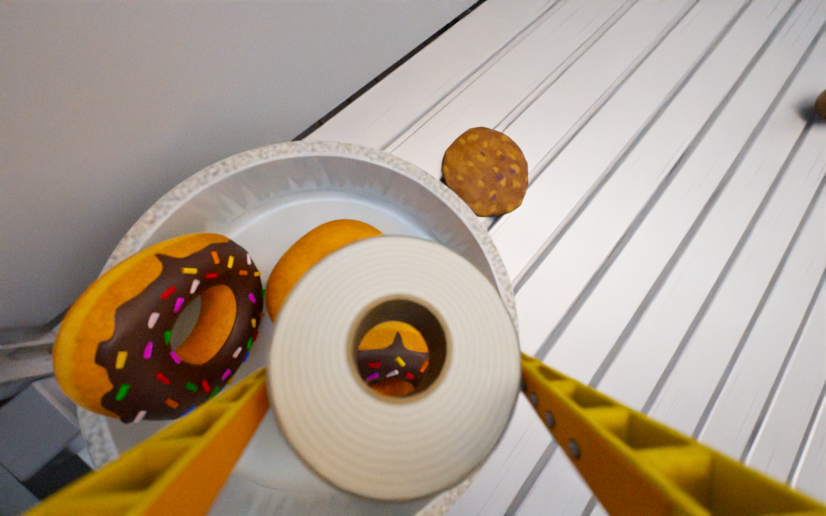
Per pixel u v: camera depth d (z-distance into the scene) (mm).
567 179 311
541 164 322
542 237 293
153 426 168
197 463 51
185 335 205
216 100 170
